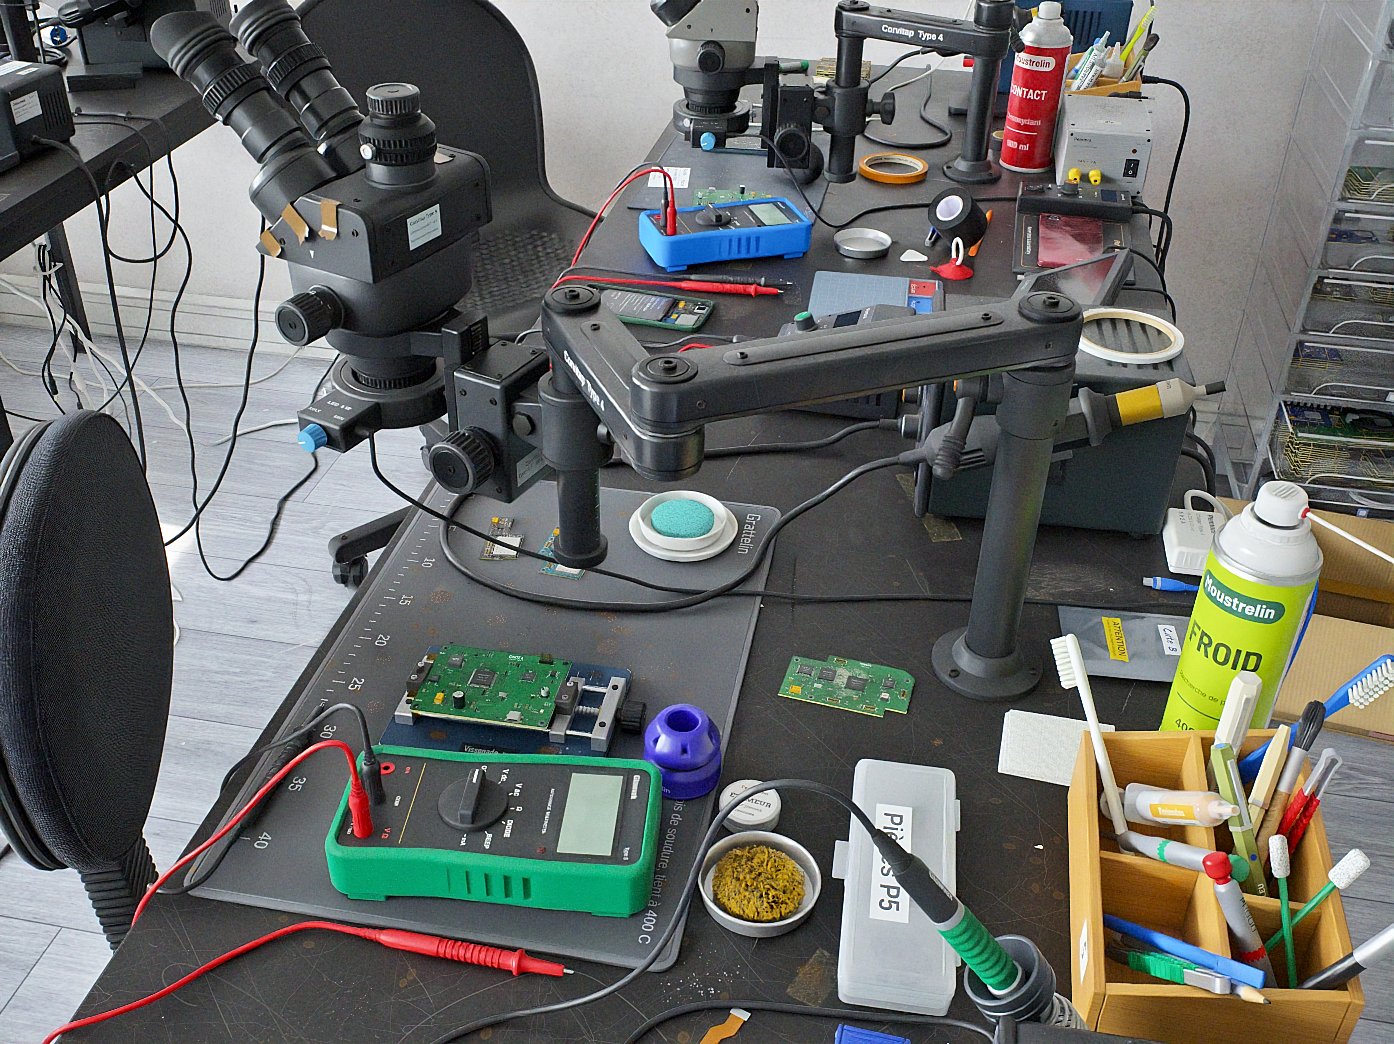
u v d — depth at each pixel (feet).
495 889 2.594
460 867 2.572
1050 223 5.551
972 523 3.806
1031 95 5.997
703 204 5.737
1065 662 2.869
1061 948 2.604
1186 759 2.771
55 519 2.871
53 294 9.880
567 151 8.706
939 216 5.318
